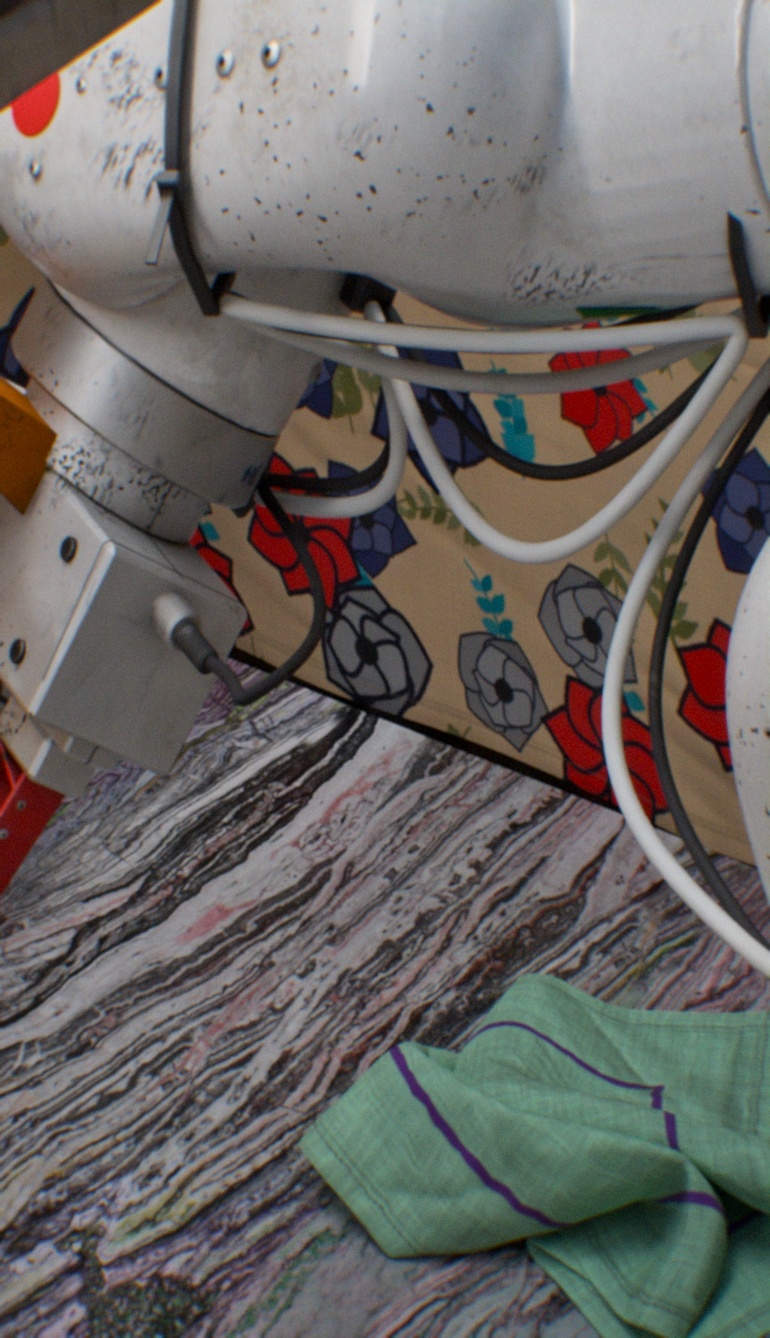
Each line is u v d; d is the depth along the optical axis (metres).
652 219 0.982
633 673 1.650
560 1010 1.560
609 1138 1.443
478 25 0.973
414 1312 1.457
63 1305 1.475
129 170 1.016
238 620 1.093
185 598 1.081
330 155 0.981
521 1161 1.452
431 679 1.732
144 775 1.734
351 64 0.975
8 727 1.105
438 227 0.986
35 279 1.710
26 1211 1.518
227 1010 1.603
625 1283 1.454
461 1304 1.458
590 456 1.618
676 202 0.976
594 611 1.652
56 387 1.083
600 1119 1.468
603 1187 1.449
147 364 1.075
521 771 2.237
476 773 1.715
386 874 1.664
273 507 1.128
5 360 1.702
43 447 1.091
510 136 0.979
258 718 1.760
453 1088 1.467
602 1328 1.440
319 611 1.092
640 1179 1.447
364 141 0.976
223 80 0.998
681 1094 1.526
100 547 1.067
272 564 1.764
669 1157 1.440
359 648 1.749
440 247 0.991
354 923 1.640
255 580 1.777
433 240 0.989
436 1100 1.470
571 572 1.652
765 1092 1.534
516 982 1.575
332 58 0.978
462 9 0.973
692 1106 1.519
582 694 1.677
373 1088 1.491
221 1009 1.603
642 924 1.624
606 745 1.019
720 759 1.635
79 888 1.674
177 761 1.740
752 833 0.934
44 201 1.037
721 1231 1.443
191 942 1.639
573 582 1.654
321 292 1.085
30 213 1.043
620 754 1.015
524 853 1.668
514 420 1.638
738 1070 1.546
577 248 0.998
